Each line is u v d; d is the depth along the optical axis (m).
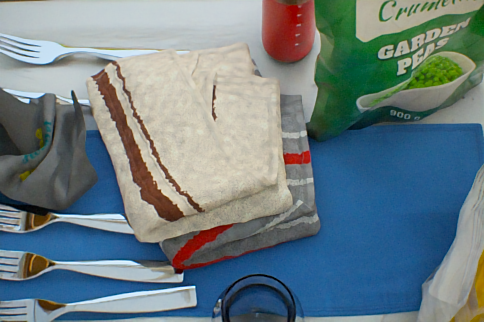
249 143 0.867
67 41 0.972
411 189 0.899
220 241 0.845
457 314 0.671
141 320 0.849
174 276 0.859
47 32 0.977
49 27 0.979
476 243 0.689
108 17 0.984
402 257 0.872
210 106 0.873
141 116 0.870
